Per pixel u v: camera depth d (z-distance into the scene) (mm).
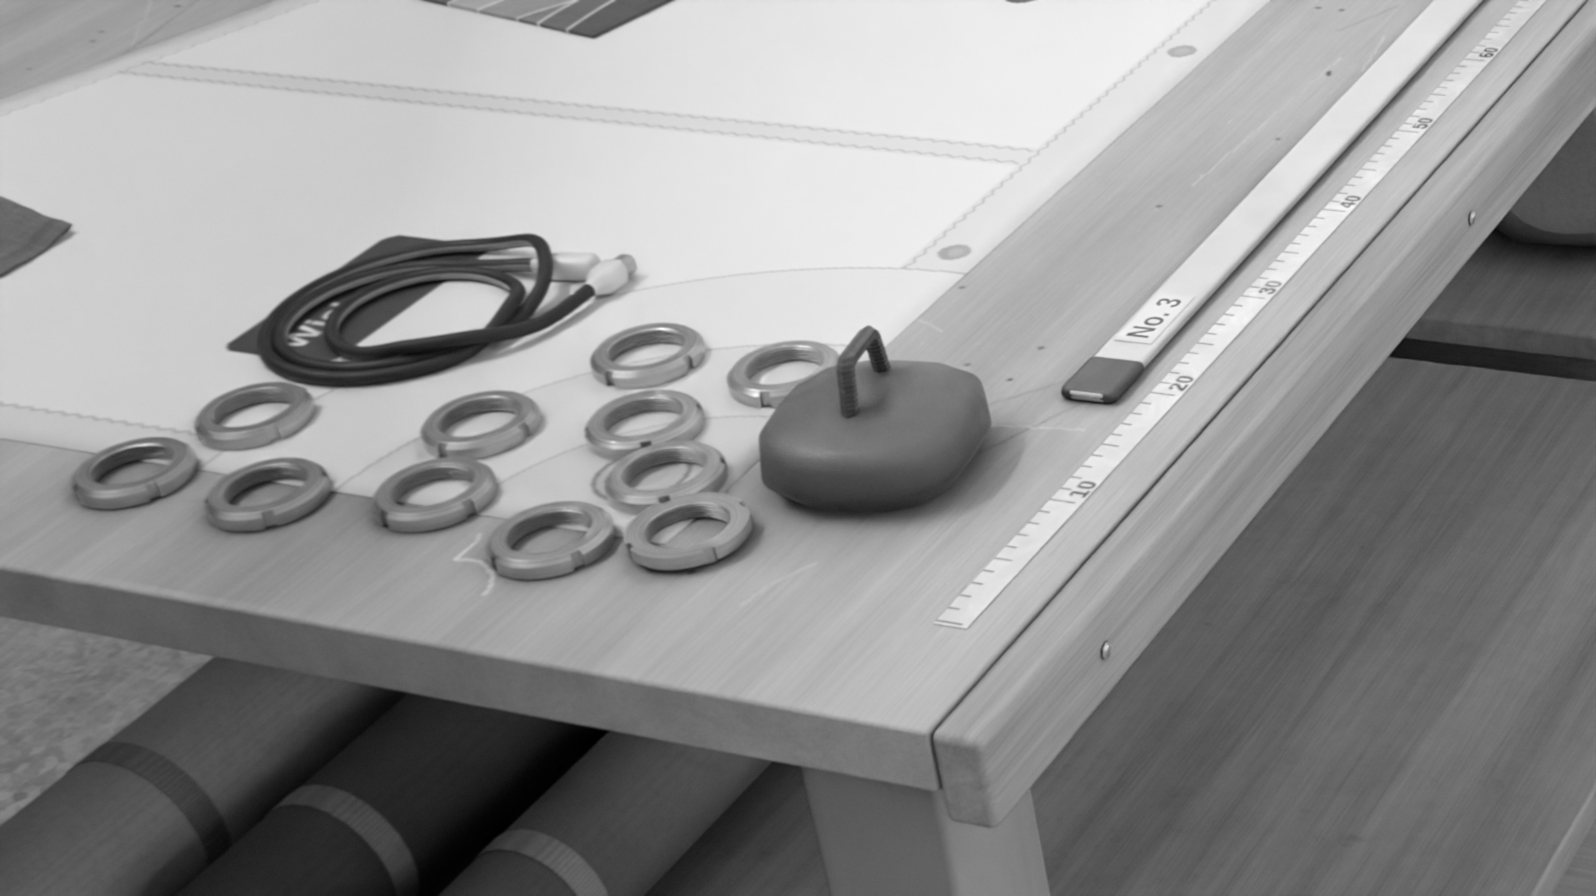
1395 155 1654
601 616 1312
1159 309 1505
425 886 2086
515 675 1293
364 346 1533
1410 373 2664
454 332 1559
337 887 2005
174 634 1367
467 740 2122
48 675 2822
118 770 2071
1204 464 1384
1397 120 1694
